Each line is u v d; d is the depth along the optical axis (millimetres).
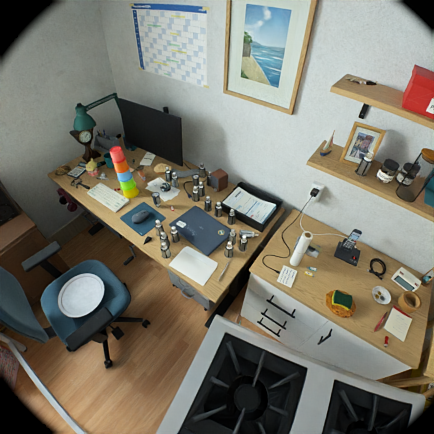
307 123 1169
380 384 798
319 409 744
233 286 1735
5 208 1327
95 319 1104
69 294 1344
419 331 1029
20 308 985
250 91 1229
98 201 1528
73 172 1693
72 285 1374
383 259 1304
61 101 1570
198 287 1172
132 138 1681
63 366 1468
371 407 743
